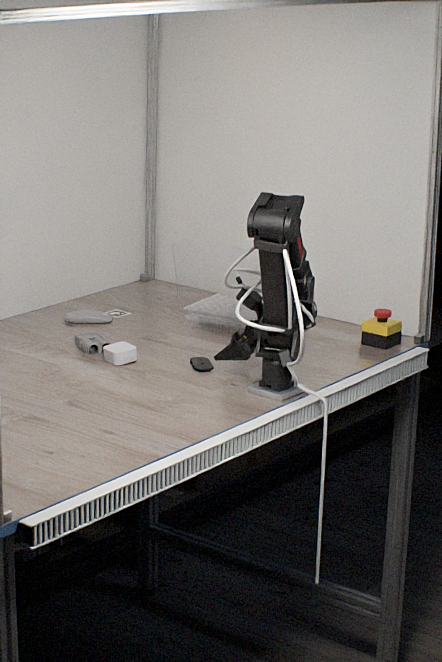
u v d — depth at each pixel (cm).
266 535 439.0
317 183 338.6
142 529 392.1
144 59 358.9
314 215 341.1
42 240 341.9
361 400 517.8
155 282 373.1
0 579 227.0
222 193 356.8
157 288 367.3
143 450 257.2
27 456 252.5
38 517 227.9
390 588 345.0
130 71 355.5
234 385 294.0
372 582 408.8
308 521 450.0
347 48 325.5
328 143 334.3
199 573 412.1
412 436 334.0
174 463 252.5
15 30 320.6
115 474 245.8
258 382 292.1
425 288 324.2
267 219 271.0
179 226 367.6
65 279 351.2
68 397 283.9
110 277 364.9
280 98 339.9
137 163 364.8
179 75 357.2
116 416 274.1
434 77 311.0
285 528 444.4
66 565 390.2
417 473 491.1
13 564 228.9
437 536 440.6
